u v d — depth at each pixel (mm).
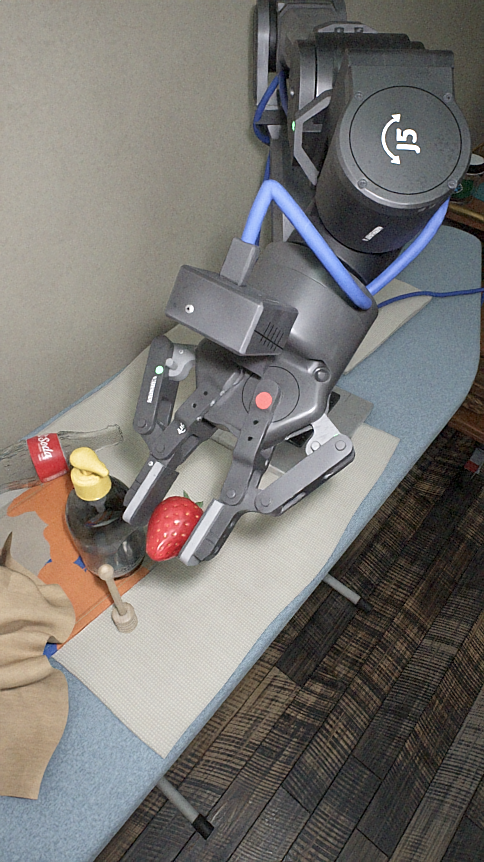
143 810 1129
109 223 679
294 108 309
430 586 1467
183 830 1107
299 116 280
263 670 1320
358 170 225
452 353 759
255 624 505
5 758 428
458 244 950
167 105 655
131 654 486
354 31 318
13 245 591
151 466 306
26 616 452
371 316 294
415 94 228
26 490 600
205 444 646
